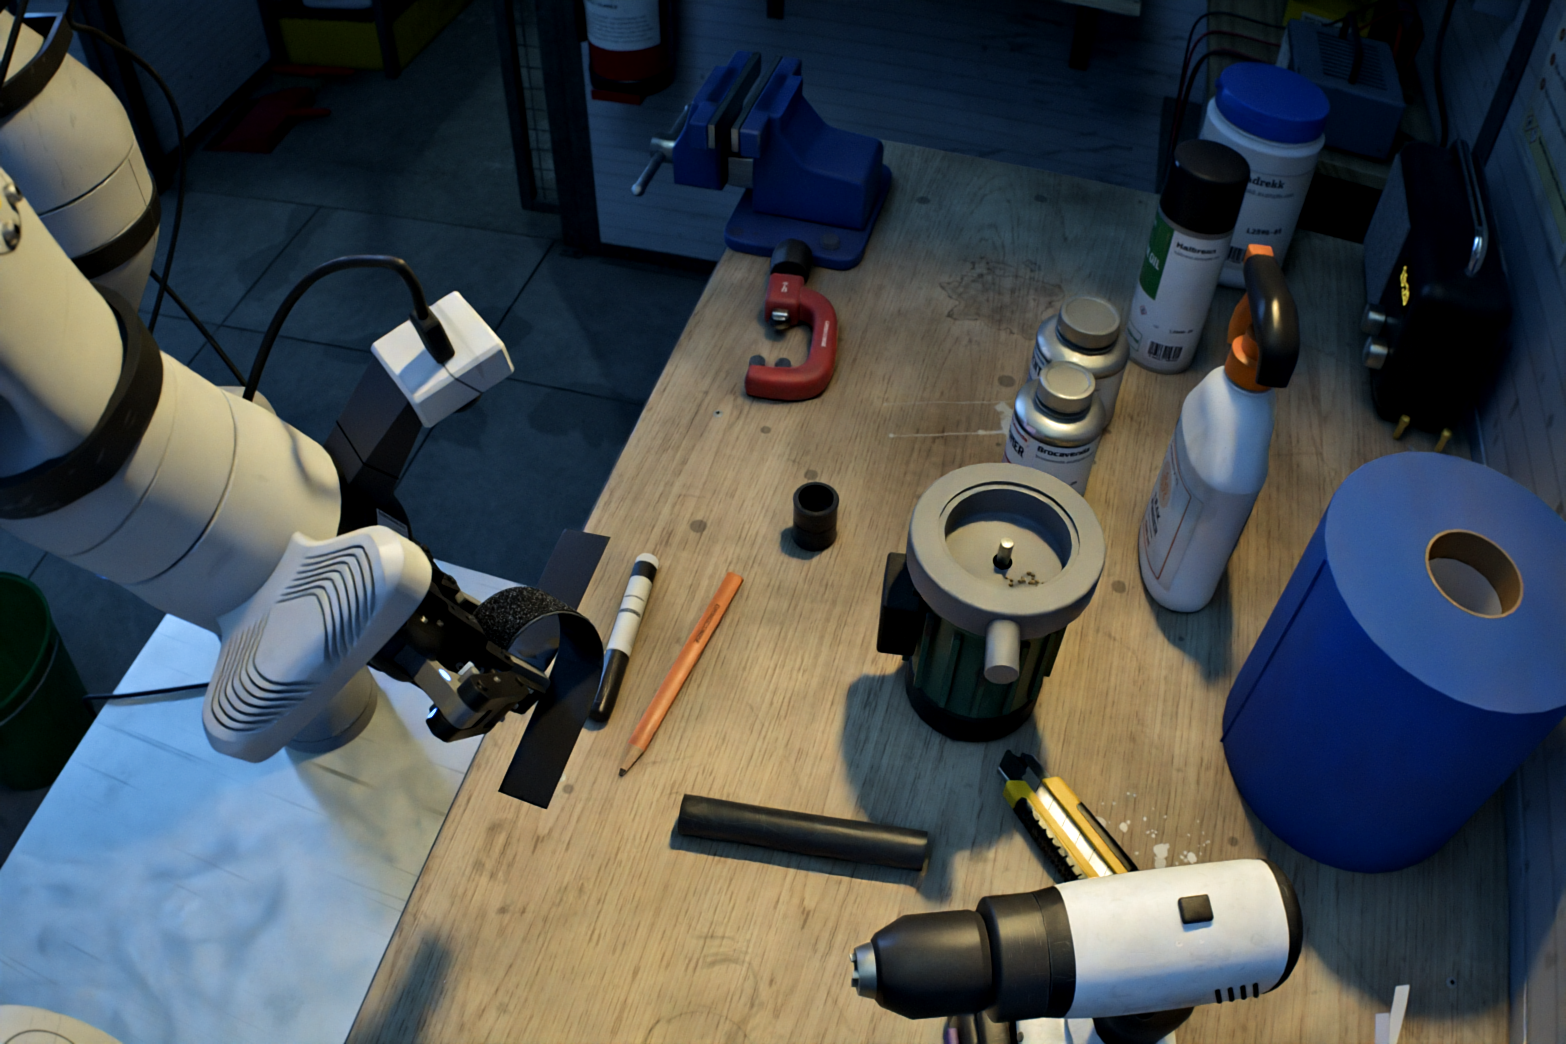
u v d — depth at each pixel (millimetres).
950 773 786
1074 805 752
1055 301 1078
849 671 834
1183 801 773
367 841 870
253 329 2397
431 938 710
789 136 1062
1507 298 874
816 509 903
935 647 745
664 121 2227
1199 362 1034
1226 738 793
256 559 361
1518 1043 658
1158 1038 593
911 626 742
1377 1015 650
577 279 2485
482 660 501
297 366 2325
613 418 2237
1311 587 663
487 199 2665
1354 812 692
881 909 728
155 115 2673
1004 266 1107
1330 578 639
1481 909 719
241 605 369
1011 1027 643
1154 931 486
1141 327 1001
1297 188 1008
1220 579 886
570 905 726
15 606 1733
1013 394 1002
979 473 726
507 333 2381
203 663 963
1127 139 1993
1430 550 664
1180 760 792
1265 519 924
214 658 966
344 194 2690
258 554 361
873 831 734
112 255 550
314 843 867
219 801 885
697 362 1019
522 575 2013
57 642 1629
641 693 821
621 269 2506
